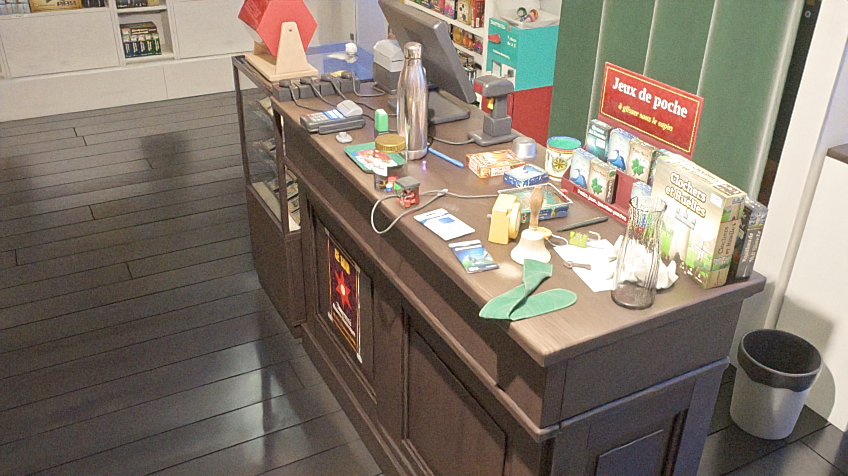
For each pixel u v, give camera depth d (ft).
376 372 7.509
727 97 8.446
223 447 8.138
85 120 16.437
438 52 6.990
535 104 11.109
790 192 8.231
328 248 8.136
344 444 8.216
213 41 17.820
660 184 5.152
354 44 9.491
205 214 12.764
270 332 9.928
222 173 14.197
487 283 4.938
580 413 4.870
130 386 8.966
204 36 17.675
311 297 9.000
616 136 5.857
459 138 7.116
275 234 9.376
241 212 12.847
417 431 6.971
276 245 9.448
